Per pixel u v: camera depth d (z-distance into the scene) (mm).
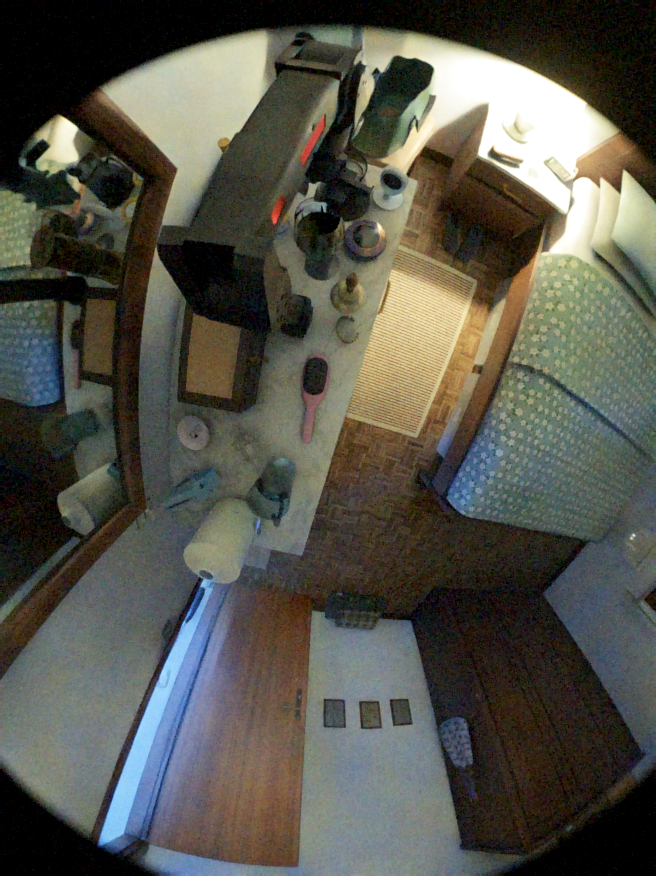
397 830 641
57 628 287
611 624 1400
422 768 1054
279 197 119
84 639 362
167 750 811
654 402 784
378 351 1320
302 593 2275
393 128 385
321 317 517
